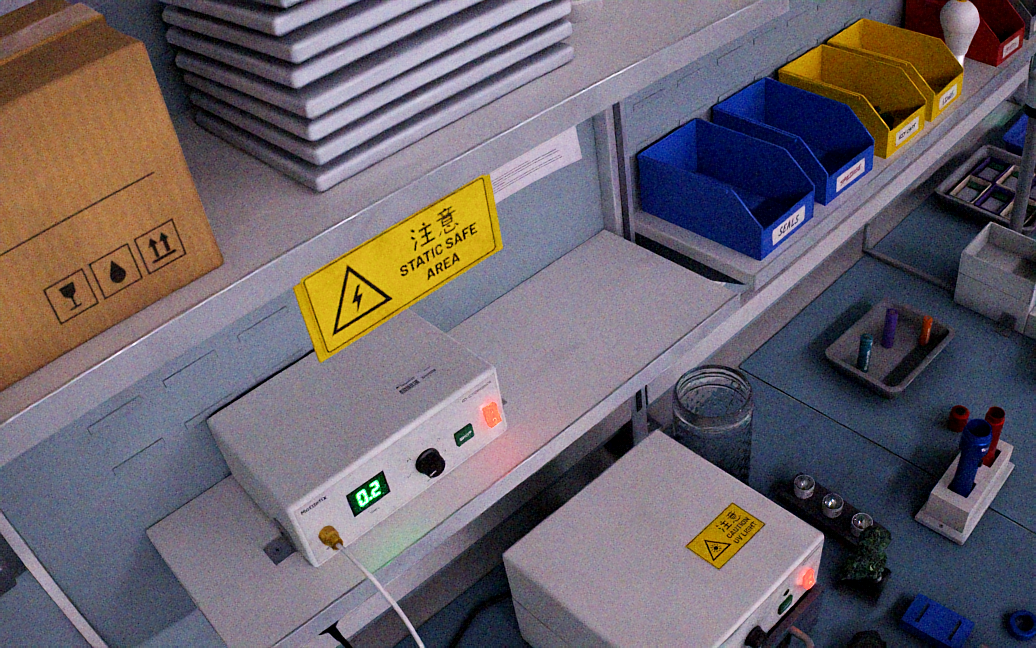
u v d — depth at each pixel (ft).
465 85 1.823
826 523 3.522
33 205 1.294
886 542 3.131
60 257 1.358
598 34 2.107
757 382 4.268
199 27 1.733
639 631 2.722
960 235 4.891
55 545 2.365
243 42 1.621
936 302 4.495
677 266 3.157
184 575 2.409
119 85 1.309
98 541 2.461
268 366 2.635
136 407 2.384
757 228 3.038
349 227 1.626
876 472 3.735
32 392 1.370
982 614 3.108
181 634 2.817
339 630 3.241
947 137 5.179
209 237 1.527
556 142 3.034
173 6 1.832
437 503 2.498
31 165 1.267
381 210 1.658
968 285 4.342
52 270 1.358
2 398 1.370
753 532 2.937
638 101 3.238
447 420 2.468
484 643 3.409
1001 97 5.620
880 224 5.094
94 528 2.435
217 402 2.557
